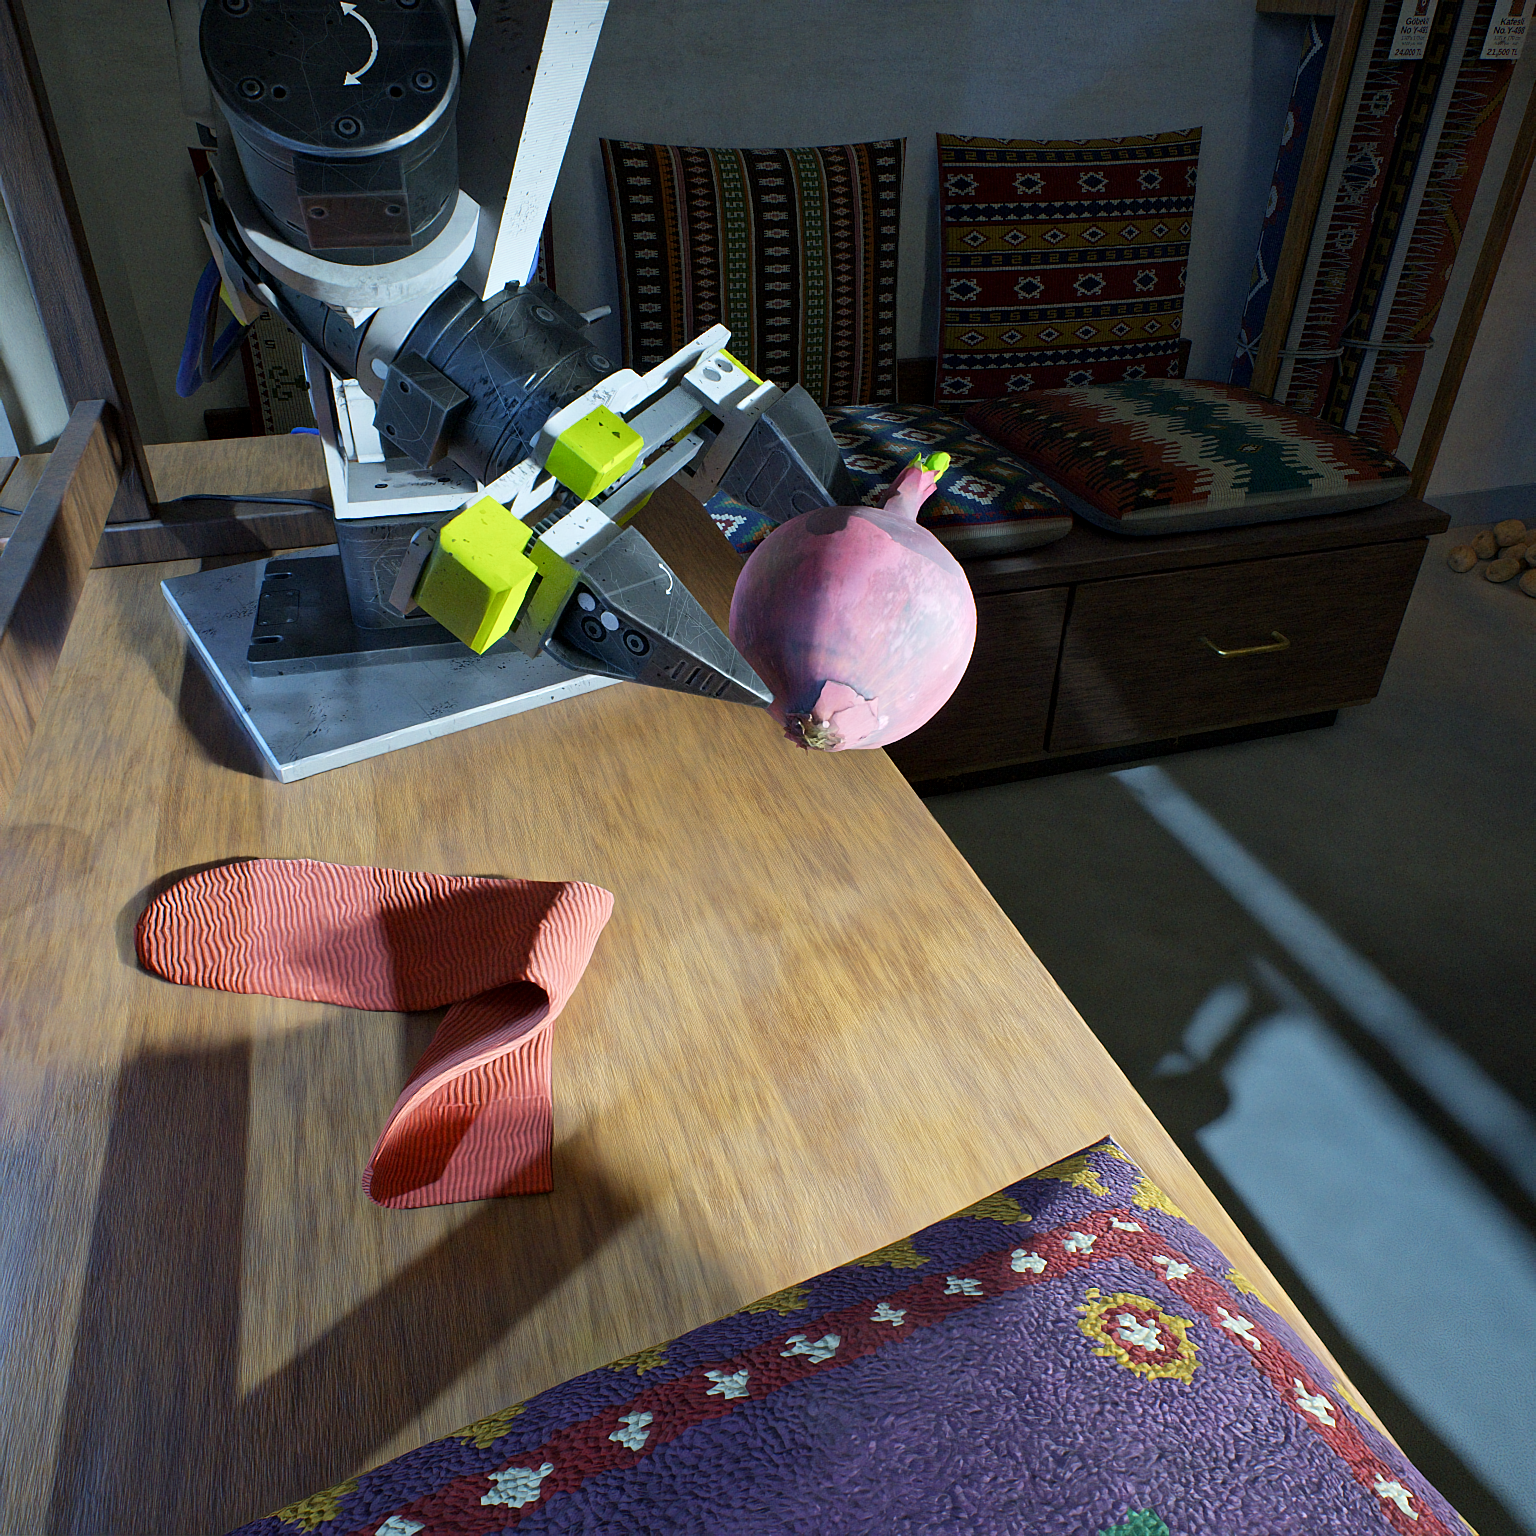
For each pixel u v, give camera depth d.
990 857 1.452
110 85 1.365
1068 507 1.371
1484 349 2.151
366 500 0.608
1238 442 1.470
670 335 1.589
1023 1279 0.247
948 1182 0.374
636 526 0.807
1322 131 1.627
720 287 1.572
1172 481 1.396
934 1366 0.219
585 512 0.327
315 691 0.598
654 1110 0.395
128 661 0.642
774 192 1.554
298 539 0.765
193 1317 0.333
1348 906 1.385
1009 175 1.650
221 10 0.275
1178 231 1.749
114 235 1.425
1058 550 1.393
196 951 0.451
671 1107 0.397
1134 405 1.579
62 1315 0.333
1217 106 1.768
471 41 0.305
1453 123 1.707
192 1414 0.311
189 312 1.507
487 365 0.343
